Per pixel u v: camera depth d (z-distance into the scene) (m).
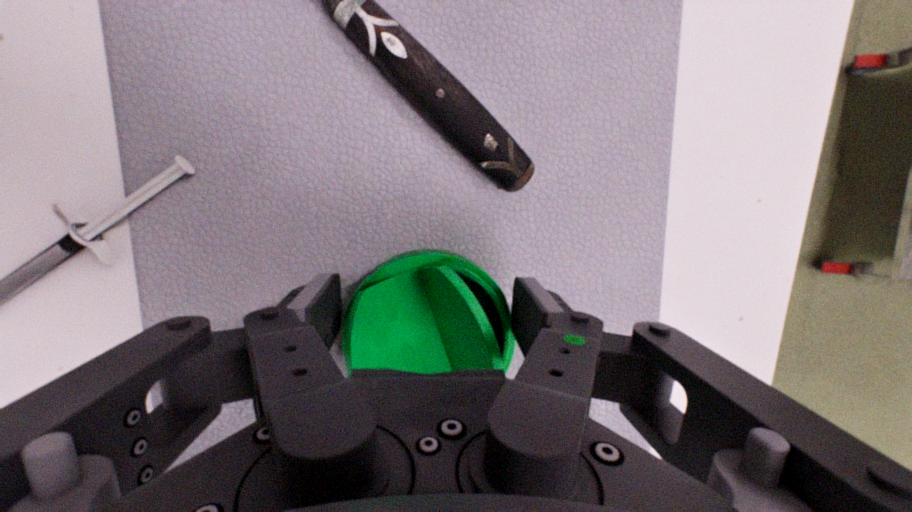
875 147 1.131
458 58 0.150
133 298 0.155
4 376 0.155
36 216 0.148
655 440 0.091
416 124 0.152
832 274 1.179
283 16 0.142
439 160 0.155
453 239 0.160
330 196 0.153
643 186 0.163
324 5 0.143
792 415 0.067
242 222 0.152
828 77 0.166
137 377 0.073
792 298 1.180
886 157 1.139
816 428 0.064
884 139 1.130
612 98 0.157
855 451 0.060
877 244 1.177
